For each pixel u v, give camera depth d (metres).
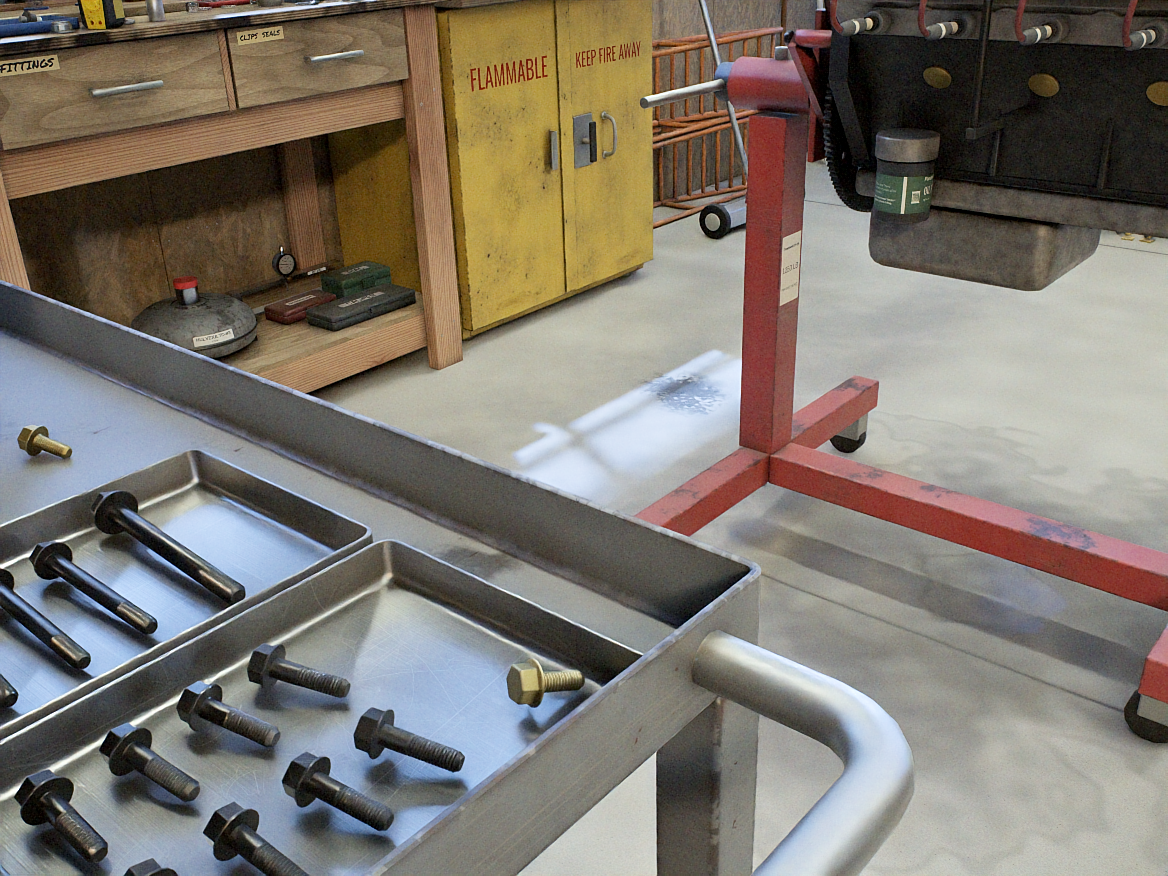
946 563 2.034
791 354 2.055
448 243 2.852
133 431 0.664
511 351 3.051
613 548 0.486
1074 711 1.663
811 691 0.385
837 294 3.384
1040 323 3.108
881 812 0.337
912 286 3.427
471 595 0.474
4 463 0.632
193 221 2.931
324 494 0.586
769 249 1.942
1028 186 1.530
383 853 0.361
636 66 3.278
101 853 0.358
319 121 2.511
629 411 2.673
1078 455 2.395
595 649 0.433
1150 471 2.320
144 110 2.156
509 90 2.919
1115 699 1.684
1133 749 1.587
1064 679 1.730
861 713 0.372
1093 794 1.512
